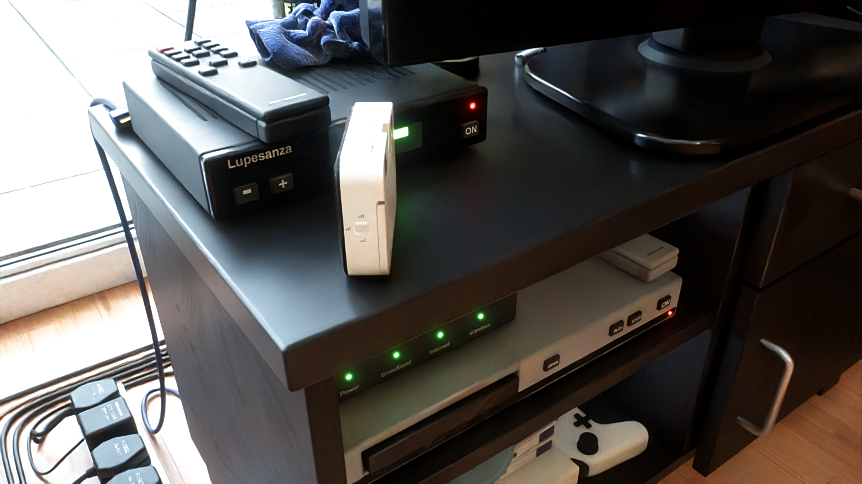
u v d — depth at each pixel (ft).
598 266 2.038
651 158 1.568
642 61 2.005
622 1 1.622
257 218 1.344
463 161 1.561
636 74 1.904
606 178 1.482
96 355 3.257
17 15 9.014
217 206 1.287
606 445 2.316
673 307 2.027
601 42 2.178
